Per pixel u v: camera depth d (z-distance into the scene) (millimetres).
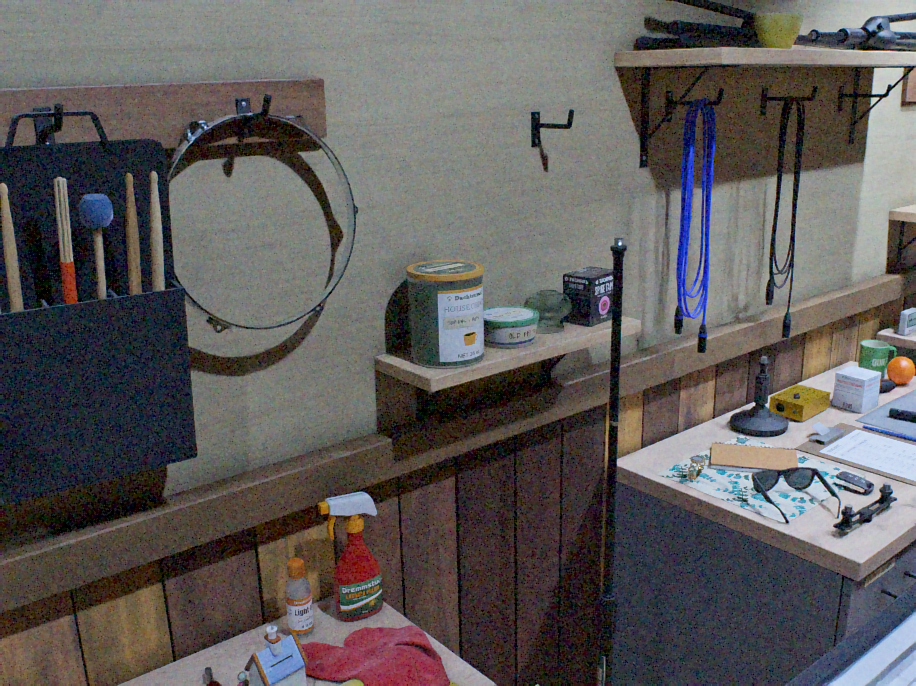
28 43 1103
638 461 2013
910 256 2824
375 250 1507
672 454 2045
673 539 1908
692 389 2188
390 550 1666
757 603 1764
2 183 1006
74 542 1228
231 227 1333
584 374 1866
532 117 1666
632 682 2099
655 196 1945
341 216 1451
